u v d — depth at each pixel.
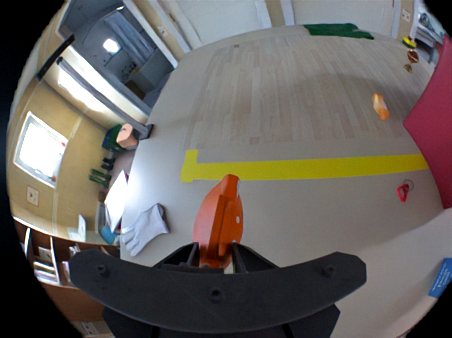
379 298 0.102
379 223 0.176
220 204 0.097
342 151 0.251
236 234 0.108
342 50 0.357
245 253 0.091
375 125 0.241
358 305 0.118
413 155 0.182
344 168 0.239
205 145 0.356
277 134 0.308
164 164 0.381
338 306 0.136
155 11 0.482
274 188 0.269
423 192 0.145
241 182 0.293
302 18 0.558
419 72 0.213
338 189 0.230
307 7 0.480
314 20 0.552
